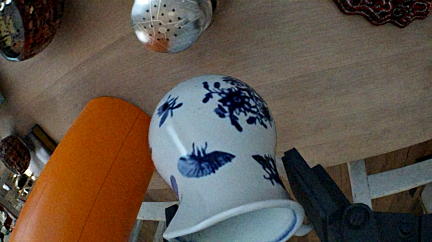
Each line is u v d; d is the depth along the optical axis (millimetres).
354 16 144
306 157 255
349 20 147
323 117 214
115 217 177
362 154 237
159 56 201
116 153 203
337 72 180
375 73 170
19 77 248
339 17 148
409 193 1433
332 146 237
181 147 93
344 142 230
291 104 211
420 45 137
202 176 82
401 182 335
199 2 93
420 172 321
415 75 157
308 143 240
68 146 190
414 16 120
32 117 305
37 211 138
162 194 1956
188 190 83
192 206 75
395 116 193
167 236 67
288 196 75
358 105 196
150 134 109
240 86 107
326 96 198
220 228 101
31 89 260
